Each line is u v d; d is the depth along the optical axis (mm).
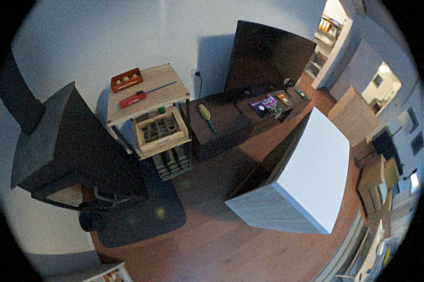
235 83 872
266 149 1488
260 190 488
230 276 731
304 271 662
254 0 545
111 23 370
